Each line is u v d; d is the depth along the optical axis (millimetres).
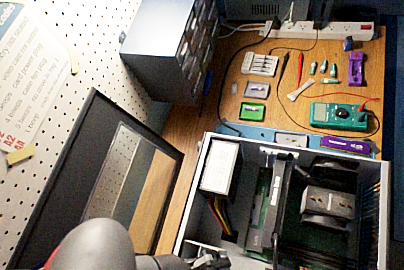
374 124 761
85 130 559
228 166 632
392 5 1845
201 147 646
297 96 854
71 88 516
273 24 899
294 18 1107
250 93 898
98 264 229
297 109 836
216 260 453
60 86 489
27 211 468
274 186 619
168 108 1008
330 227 576
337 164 580
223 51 1002
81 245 243
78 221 556
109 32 592
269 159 682
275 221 589
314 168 611
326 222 549
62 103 501
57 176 512
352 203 545
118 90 658
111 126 616
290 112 838
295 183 695
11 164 425
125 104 696
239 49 978
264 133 829
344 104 773
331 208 551
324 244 644
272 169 739
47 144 484
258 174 751
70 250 239
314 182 668
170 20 632
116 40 619
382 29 876
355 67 839
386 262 471
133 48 624
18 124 424
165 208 803
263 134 819
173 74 653
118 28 619
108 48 598
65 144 519
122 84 669
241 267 675
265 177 743
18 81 412
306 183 672
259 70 915
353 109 761
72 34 497
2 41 380
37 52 434
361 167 594
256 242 674
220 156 647
